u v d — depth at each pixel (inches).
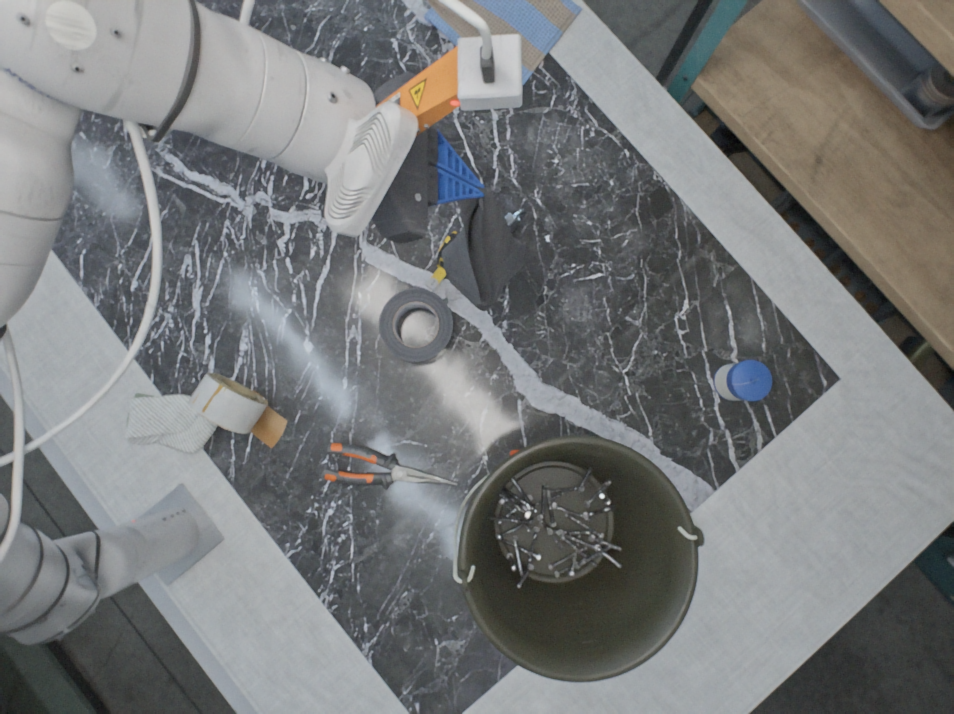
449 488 37.02
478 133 39.52
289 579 36.41
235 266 38.48
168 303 38.20
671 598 27.96
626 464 28.63
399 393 37.64
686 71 39.50
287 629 36.09
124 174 39.12
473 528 27.93
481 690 35.73
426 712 35.58
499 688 35.78
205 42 10.43
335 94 12.83
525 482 36.84
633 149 39.45
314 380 37.70
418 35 40.27
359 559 36.53
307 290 38.33
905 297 37.73
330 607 36.21
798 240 38.87
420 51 40.14
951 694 61.99
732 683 35.86
